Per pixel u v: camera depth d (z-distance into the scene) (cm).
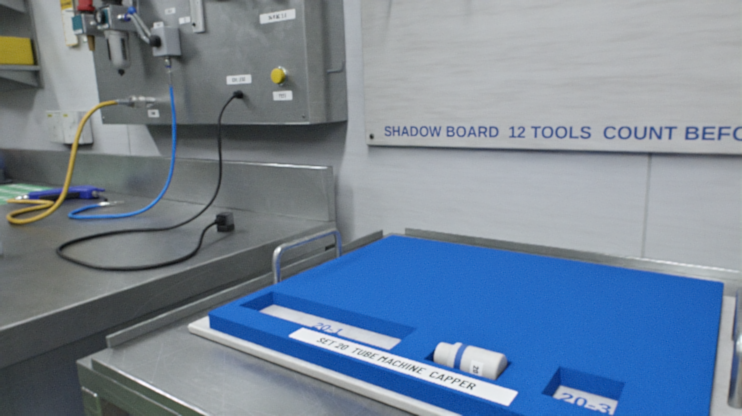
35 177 146.0
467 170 78.0
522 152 72.7
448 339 37.8
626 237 66.9
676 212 63.1
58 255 71.3
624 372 32.5
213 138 110.5
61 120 140.3
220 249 71.5
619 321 39.7
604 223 68.2
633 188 65.4
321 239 84.3
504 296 45.4
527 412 28.8
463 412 30.9
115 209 102.4
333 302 45.4
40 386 52.1
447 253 58.5
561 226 71.5
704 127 58.9
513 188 74.4
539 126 69.5
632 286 46.7
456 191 79.7
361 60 85.3
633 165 64.9
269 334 39.9
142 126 124.8
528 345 36.4
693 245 62.8
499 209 76.2
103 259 68.7
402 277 51.2
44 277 62.1
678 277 48.6
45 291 57.2
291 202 89.7
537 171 72.0
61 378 53.7
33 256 71.2
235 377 37.8
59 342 52.2
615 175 66.3
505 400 29.9
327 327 43.8
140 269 63.6
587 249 70.0
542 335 37.9
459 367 34.2
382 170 86.9
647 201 64.7
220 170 86.3
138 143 127.1
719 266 61.6
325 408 33.6
